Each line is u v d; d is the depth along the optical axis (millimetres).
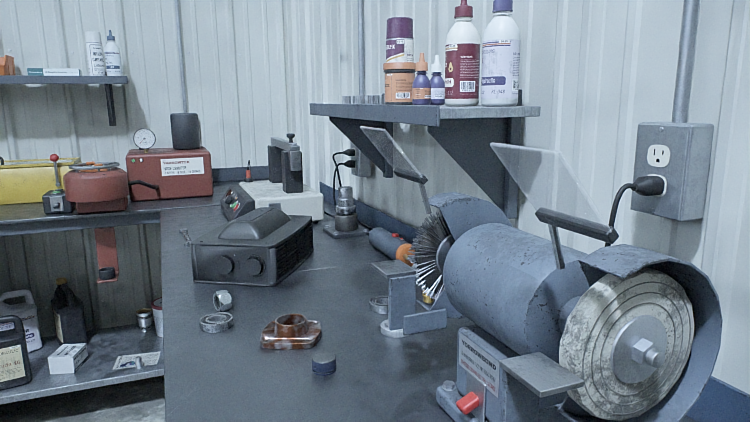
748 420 641
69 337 2480
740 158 667
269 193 1838
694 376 542
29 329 2456
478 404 665
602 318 483
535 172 1047
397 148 1609
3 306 2389
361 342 948
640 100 805
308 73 2480
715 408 680
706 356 537
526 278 574
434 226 789
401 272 757
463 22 987
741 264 684
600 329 484
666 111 766
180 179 2326
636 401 520
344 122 1570
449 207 768
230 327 1012
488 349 649
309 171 2588
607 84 862
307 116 2535
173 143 2427
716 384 676
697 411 704
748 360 686
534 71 1024
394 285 754
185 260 1444
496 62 927
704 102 712
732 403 658
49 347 2523
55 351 2315
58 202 2047
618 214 858
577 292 576
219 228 1392
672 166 691
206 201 2279
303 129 2699
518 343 581
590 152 901
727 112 665
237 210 1765
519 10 1050
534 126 1038
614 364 496
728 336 708
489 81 940
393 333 964
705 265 710
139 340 2586
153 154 2272
